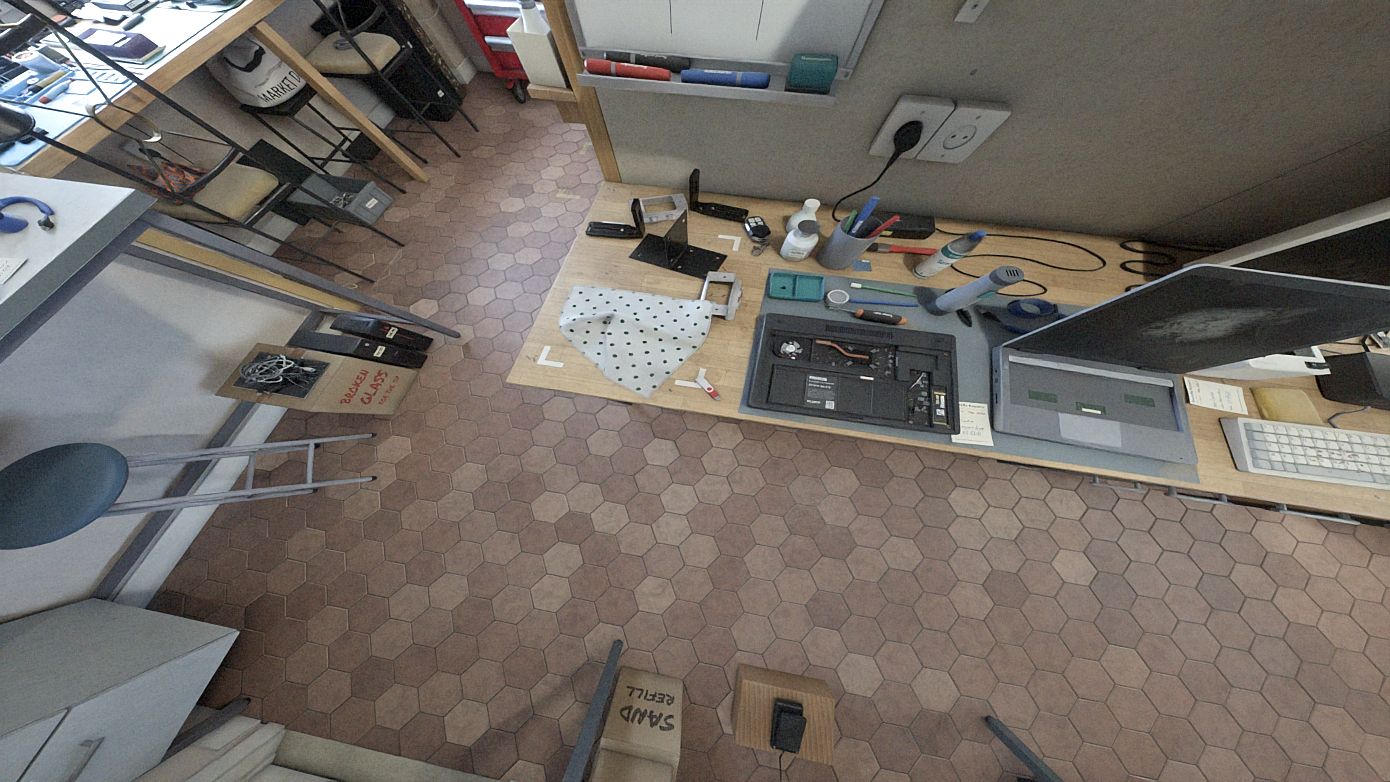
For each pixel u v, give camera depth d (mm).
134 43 900
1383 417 480
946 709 959
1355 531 1113
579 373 519
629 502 1170
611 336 525
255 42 1224
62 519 631
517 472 1212
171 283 964
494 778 919
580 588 1078
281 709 976
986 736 937
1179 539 1109
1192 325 389
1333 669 982
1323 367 437
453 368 1364
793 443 1238
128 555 983
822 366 490
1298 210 501
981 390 499
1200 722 942
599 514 1158
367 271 1546
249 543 1137
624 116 522
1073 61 367
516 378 517
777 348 502
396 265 1557
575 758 656
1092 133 438
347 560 1115
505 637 1033
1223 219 537
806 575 1084
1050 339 465
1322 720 941
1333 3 298
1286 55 336
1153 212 545
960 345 527
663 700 902
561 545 1124
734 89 400
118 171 859
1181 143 434
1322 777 899
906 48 379
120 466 684
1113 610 1040
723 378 513
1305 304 332
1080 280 570
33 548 859
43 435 833
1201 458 462
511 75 1804
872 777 910
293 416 1298
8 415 784
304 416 1297
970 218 620
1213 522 1127
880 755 925
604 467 1215
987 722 944
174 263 923
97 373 884
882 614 1043
